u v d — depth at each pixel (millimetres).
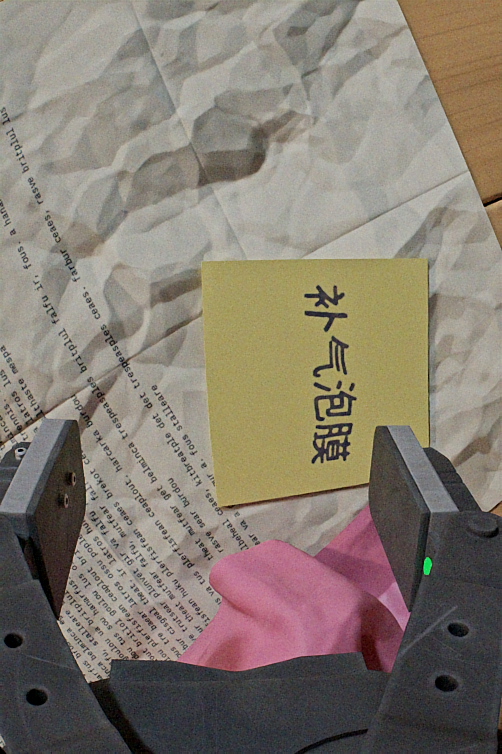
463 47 218
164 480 178
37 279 151
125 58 155
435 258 222
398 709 58
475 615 74
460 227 226
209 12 166
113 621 171
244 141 180
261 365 191
